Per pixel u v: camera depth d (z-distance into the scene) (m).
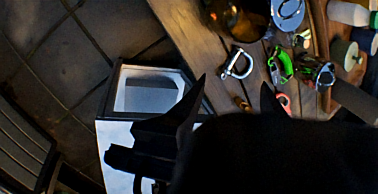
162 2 0.242
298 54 0.362
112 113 0.453
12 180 0.556
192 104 0.124
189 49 0.291
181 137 0.110
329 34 0.354
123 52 0.950
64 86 0.928
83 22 0.801
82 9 0.766
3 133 0.640
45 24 0.727
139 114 0.478
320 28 0.320
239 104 0.348
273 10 0.209
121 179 0.529
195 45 0.290
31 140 0.839
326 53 0.351
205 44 0.294
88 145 1.173
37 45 0.764
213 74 0.326
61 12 0.732
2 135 0.627
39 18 0.698
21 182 0.602
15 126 0.758
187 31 0.275
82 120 1.069
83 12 0.776
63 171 1.225
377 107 0.289
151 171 0.106
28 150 0.770
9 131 0.691
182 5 0.252
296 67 0.361
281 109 0.120
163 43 0.991
